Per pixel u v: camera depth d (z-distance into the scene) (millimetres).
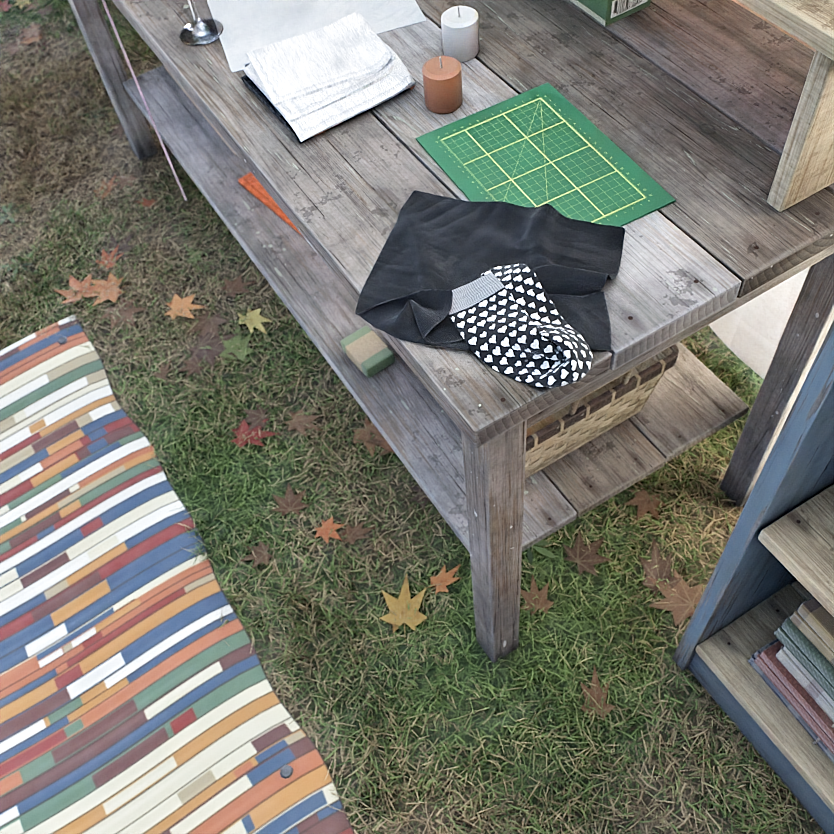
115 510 1664
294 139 1042
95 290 1982
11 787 1404
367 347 1507
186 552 1603
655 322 845
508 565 1158
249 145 1043
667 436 1389
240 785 1373
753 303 1565
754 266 872
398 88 1051
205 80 1121
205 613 1534
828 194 914
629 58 1066
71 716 1458
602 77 1051
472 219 940
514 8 1143
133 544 1621
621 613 1466
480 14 1143
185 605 1546
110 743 1427
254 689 1454
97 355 1882
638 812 1302
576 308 856
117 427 1770
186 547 1608
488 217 936
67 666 1504
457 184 971
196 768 1392
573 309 854
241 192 1792
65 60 2478
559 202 941
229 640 1504
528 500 1352
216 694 1454
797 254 885
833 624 1065
